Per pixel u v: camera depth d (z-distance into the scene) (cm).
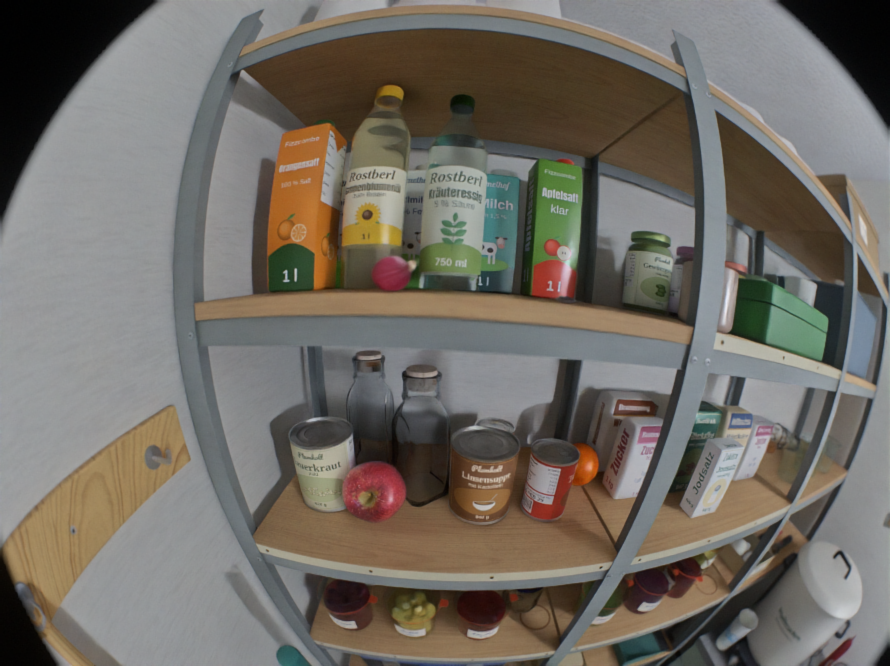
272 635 35.1
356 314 22.9
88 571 6.7
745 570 46.4
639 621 48.5
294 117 33.7
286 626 40.7
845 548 32.5
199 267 22.2
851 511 35.5
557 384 62.4
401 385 61.2
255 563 32.9
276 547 32.1
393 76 24.2
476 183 29.4
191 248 19.2
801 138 27.9
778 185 24.4
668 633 116.2
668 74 14.7
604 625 49.4
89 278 9.5
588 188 47.8
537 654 44.8
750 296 27.5
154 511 18.3
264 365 43.5
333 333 23.5
